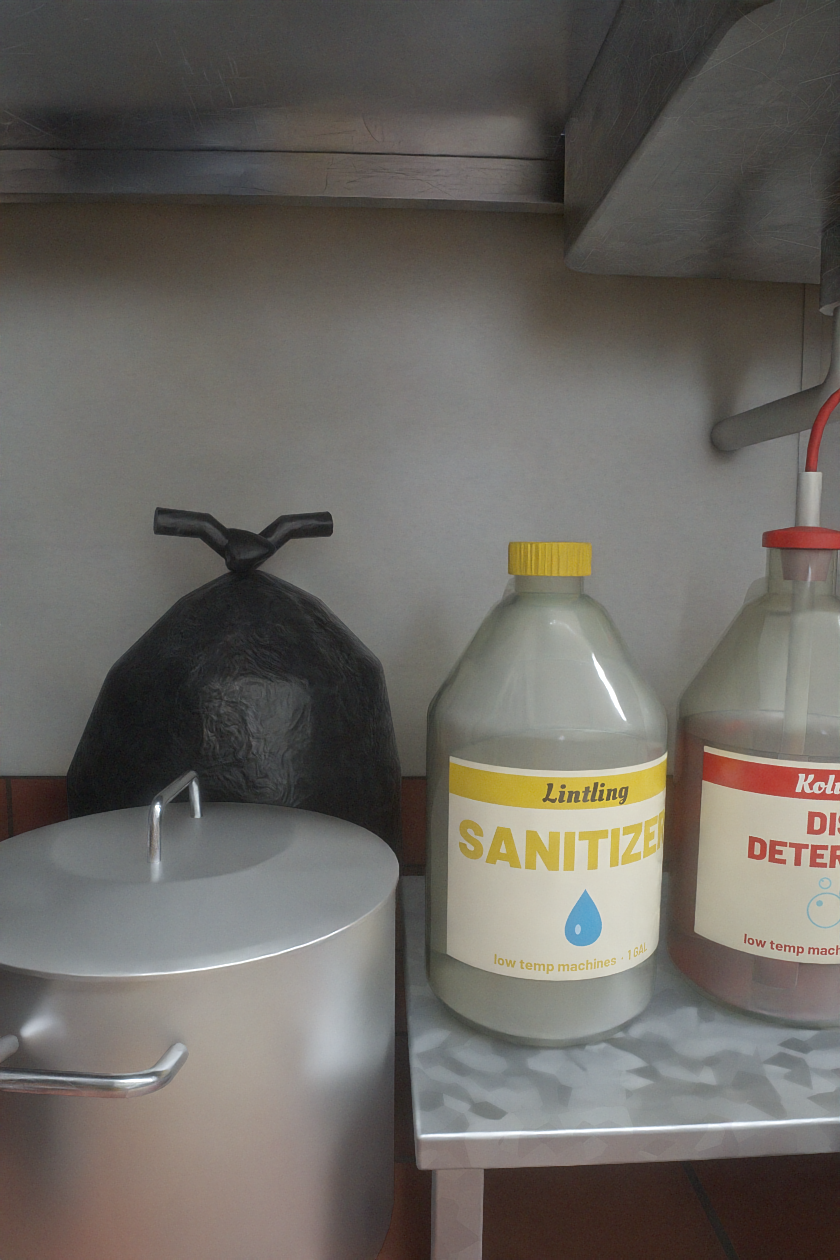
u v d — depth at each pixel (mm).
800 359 1080
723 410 1082
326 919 433
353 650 845
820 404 810
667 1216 522
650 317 1066
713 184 681
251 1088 403
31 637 1069
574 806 465
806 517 534
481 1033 501
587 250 844
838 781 482
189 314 1039
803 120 571
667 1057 476
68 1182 391
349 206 964
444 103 823
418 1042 491
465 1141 411
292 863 474
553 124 862
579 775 463
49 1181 393
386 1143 493
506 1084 452
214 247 1033
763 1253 491
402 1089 651
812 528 527
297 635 803
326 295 1045
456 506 1078
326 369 1054
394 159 935
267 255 1037
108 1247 393
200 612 800
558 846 467
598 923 475
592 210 761
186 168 926
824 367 1083
